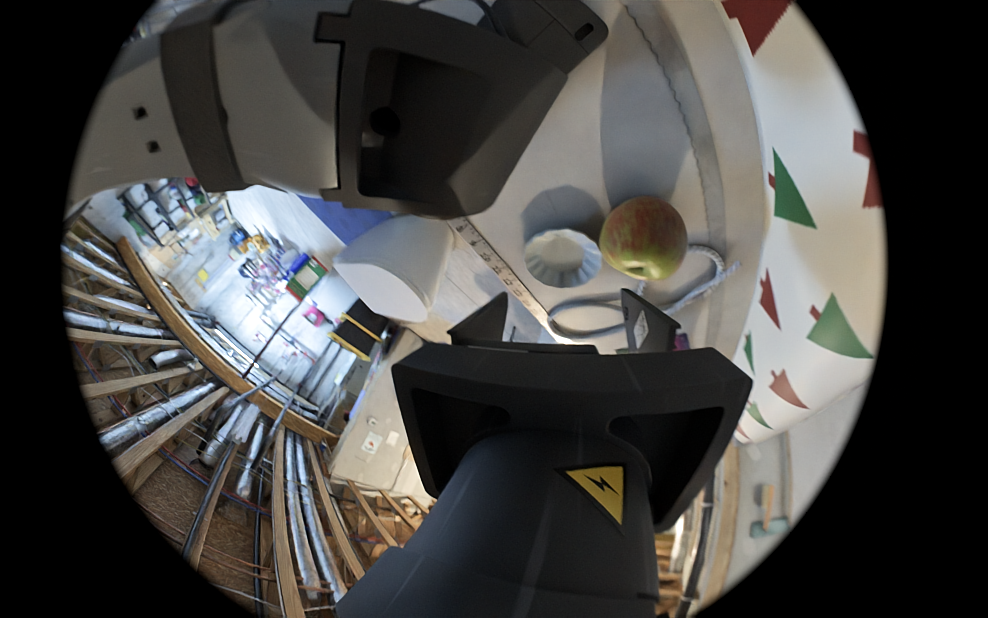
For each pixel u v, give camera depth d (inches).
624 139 5.33
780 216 2.47
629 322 4.07
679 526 27.33
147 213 42.70
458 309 87.26
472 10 4.00
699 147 4.25
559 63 4.30
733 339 8.25
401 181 2.51
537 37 3.96
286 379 165.80
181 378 37.58
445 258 52.45
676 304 8.25
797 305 2.06
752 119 2.67
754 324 4.89
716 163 4.21
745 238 4.99
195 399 35.90
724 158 3.99
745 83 2.18
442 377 2.08
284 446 63.72
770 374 3.28
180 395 28.85
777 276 3.03
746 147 3.30
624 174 6.07
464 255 63.48
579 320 12.16
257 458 34.89
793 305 2.24
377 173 2.55
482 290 72.52
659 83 3.74
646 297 9.14
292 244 109.67
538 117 2.19
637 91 4.21
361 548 34.28
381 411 95.75
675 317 9.20
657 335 2.58
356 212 65.74
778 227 2.67
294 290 94.57
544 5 3.24
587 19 3.17
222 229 123.82
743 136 3.18
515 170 7.48
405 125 1.97
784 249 2.53
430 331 116.14
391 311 50.72
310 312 197.04
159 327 43.25
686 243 4.76
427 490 2.48
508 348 2.88
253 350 150.52
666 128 4.49
